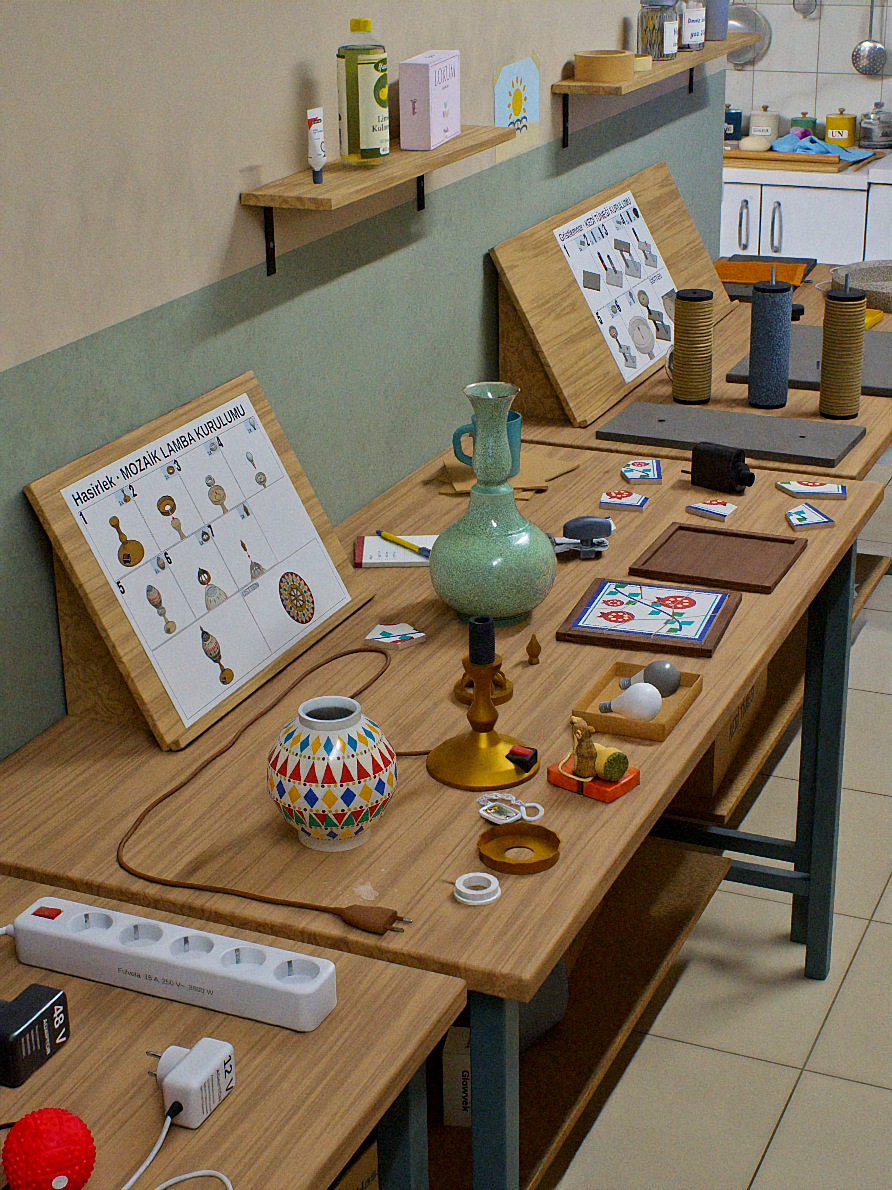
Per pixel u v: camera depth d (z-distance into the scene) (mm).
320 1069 1636
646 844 3337
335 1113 1581
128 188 2277
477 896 1876
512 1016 1832
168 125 2338
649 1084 3043
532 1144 2592
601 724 2220
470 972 1782
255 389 2561
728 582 2621
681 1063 3093
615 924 3100
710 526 2854
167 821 2045
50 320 2171
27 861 1971
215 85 2423
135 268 2313
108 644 2178
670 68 3636
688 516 2896
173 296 2399
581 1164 2867
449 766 2116
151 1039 1681
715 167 4453
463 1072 2597
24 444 2157
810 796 3306
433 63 2766
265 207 2571
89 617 2229
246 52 2481
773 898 3555
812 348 3707
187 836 2014
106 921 1797
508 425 3003
